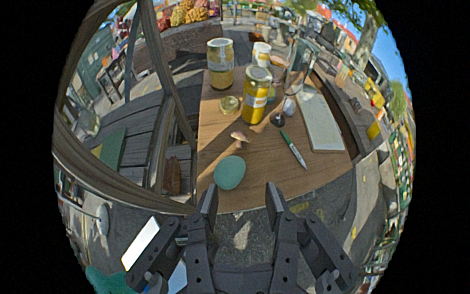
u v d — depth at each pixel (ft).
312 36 2.326
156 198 0.672
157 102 1.000
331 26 1.486
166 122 0.971
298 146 1.010
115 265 1.361
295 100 1.306
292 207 3.123
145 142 0.791
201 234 0.193
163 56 0.797
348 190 3.174
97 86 6.298
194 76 5.940
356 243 1.945
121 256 1.744
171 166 1.318
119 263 1.529
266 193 0.347
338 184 3.347
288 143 0.991
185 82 5.697
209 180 0.859
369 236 1.721
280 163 0.933
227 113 1.132
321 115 1.209
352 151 1.140
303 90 1.392
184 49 4.282
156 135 0.885
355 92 1.560
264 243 2.687
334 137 1.065
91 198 2.246
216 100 1.236
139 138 0.807
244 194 0.821
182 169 1.918
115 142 0.730
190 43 4.143
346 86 1.541
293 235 0.171
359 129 0.978
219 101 1.229
